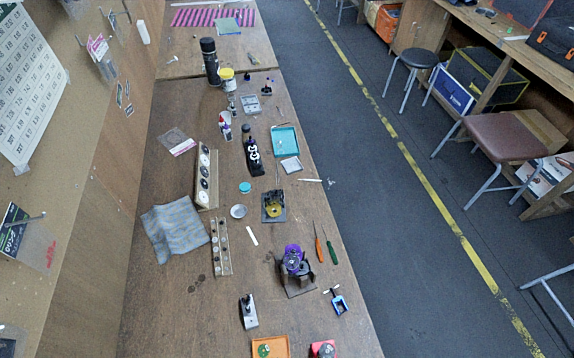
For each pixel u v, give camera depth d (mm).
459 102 2308
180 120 1206
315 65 2961
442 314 1456
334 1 4072
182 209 925
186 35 1692
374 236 1728
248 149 1048
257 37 1695
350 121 2405
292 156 1087
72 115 654
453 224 1793
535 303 1500
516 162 1968
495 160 1567
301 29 3484
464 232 1758
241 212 921
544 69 1539
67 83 654
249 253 837
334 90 2685
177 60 1511
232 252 838
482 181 2019
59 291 523
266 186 994
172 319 721
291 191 983
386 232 1747
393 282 1555
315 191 985
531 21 1795
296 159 1073
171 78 1417
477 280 1571
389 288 1534
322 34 3411
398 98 2626
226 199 956
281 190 926
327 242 852
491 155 1575
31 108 522
